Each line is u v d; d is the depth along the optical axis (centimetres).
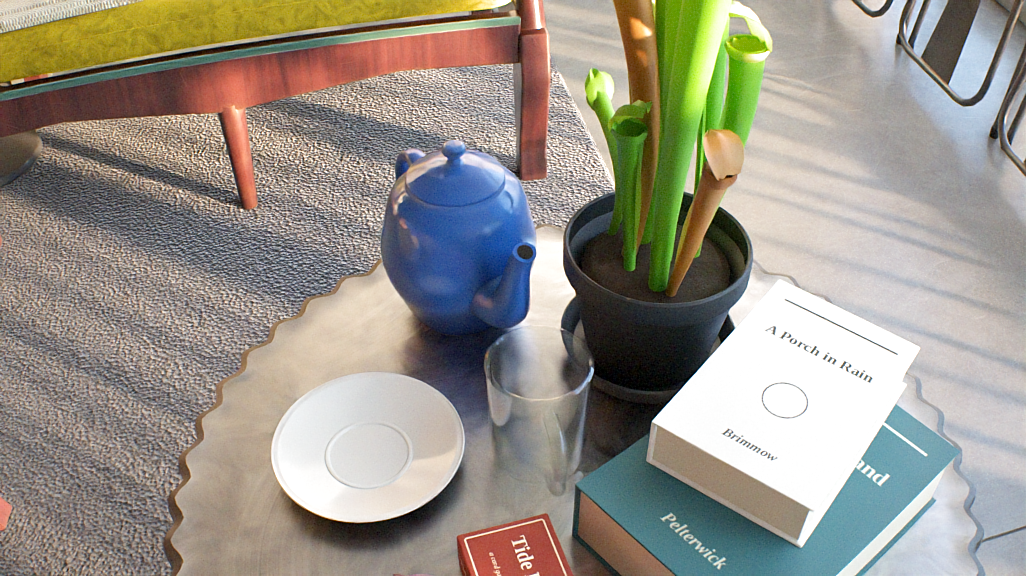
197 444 77.0
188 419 141.2
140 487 131.6
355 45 160.7
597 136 198.3
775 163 191.6
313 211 178.5
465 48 165.3
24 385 145.9
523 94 171.5
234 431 78.3
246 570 68.4
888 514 64.0
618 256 79.1
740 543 62.8
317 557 69.4
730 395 66.9
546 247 95.3
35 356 150.8
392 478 73.9
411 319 88.0
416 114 202.9
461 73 215.7
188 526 71.1
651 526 64.0
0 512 124.6
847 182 187.1
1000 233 175.6
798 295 74.4
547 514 68.1
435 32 161.2
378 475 74.3
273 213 178.3
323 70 162.5
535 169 184.0
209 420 79.0
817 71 220.7
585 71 218.6
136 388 145.8
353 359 84.3
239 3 153.0
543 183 184.1
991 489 131.0
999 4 257.8
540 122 177.2
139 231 175.1
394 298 90.1
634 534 63.6
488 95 208.4
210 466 75.5
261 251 170.1
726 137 60.0
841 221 177.7
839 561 61.4
